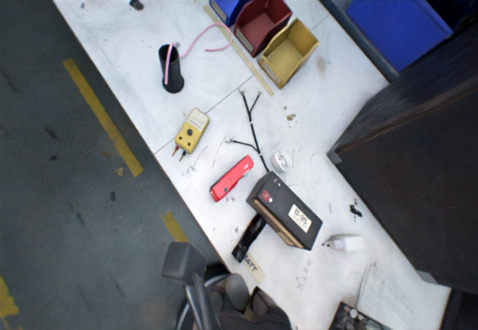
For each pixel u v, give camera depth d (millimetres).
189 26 567
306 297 429
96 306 962
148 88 485
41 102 1168
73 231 1026
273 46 571
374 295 459
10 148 1068
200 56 546
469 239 360
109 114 1236
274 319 119
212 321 106
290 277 433
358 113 606
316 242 469
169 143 458
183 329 810
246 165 417
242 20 577
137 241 1076
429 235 421
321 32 687
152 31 534
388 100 467
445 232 389
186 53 531
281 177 496
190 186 441
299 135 544
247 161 420
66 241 1008
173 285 1056
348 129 555
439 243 412
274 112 548
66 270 975
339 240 445
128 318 976
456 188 334
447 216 370
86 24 496
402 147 370
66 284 960
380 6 630
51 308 924
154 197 1158
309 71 621
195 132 454
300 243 376
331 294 443
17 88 1160
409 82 445
